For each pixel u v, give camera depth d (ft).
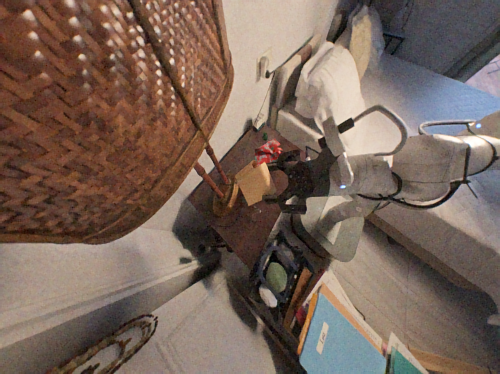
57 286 0.639
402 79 4.180
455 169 0.669
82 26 0.222
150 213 0.495
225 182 1.914
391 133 3.069
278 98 2.993
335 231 2.752
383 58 4.702
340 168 0.589
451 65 6.101
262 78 2.468
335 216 2.644
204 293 1.806
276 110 3.338
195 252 2.211
